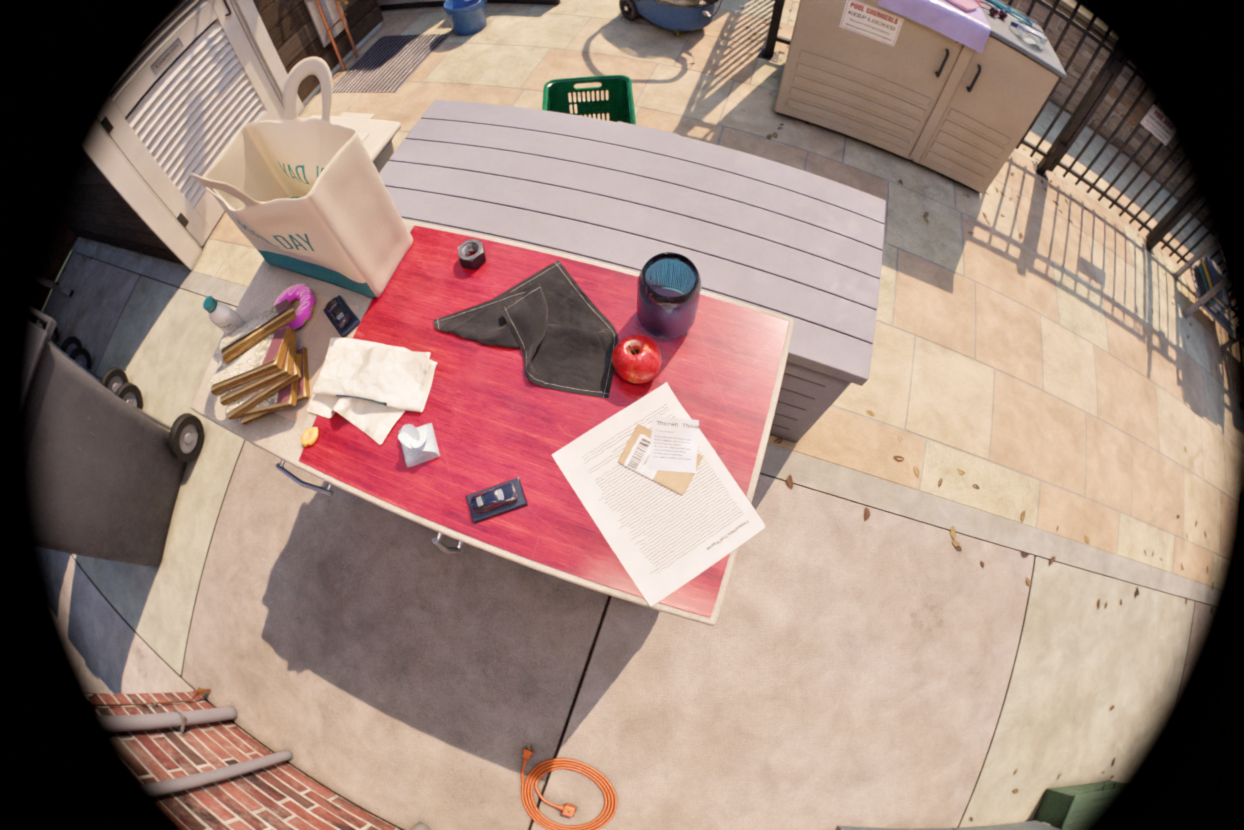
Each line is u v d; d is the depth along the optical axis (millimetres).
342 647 1602
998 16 1448
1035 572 1675
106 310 2074
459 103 1588
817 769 1486
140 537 1504
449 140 1526
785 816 1431
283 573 1675
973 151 2006
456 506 867
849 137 2330
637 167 1474
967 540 1726
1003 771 1418
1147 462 1803
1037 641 1585
